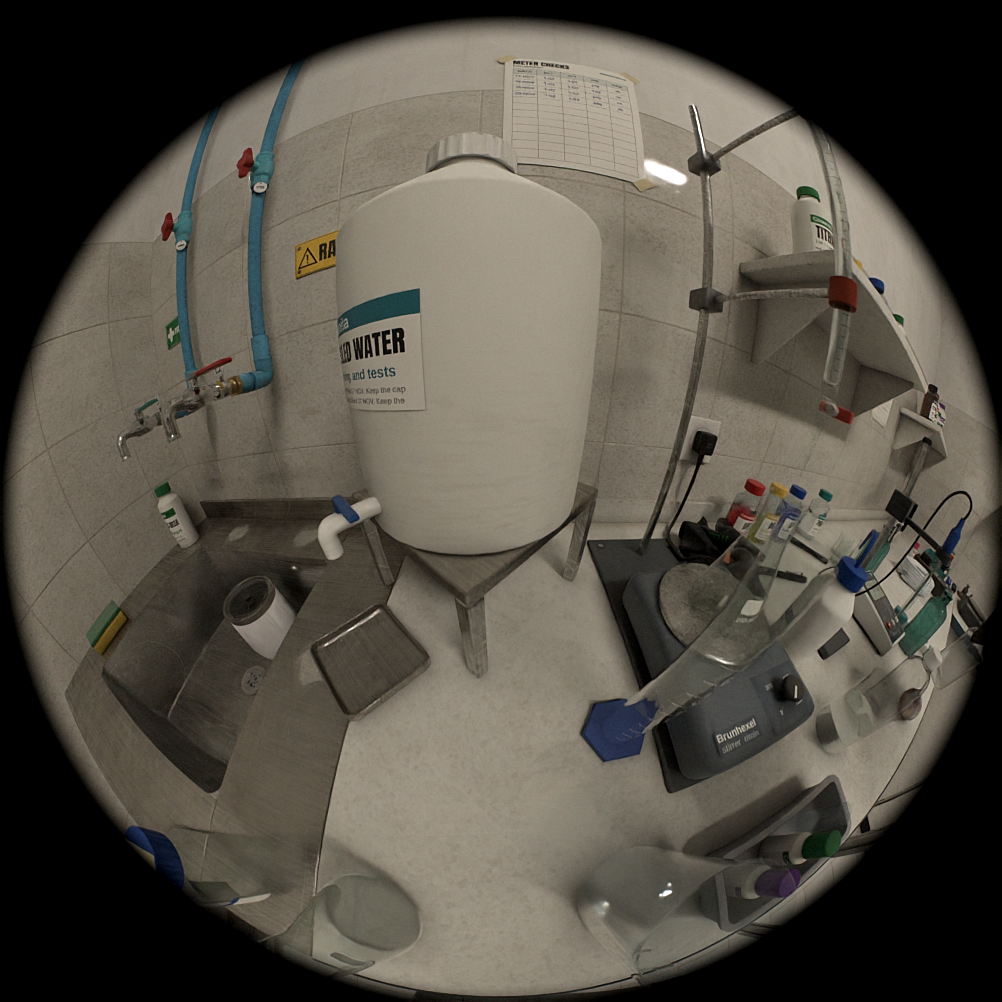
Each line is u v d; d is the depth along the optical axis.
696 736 0.127
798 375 0.295
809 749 0.096
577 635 0.282
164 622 0.240
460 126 0.113
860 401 0.260
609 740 0.171
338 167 0.131
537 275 0.099
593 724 0.188
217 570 0.408
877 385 0.195
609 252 0.240
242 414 0.345
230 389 0.213
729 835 0.067
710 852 0.061
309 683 0.207
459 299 0.099
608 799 0.131
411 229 0.077
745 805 0.085
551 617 0.305
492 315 0.106
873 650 0.139
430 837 0.105
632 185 0.168
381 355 0.118
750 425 0.369
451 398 0.127
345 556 0.384
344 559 0.378
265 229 0.165
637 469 0.430
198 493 0.432
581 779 0.150
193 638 0.306
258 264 0.177
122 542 0.200
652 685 0.129
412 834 0.105
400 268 0.090
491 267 0.092
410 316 0.103
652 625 0.224
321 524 0.162
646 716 0.128
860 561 0.121
